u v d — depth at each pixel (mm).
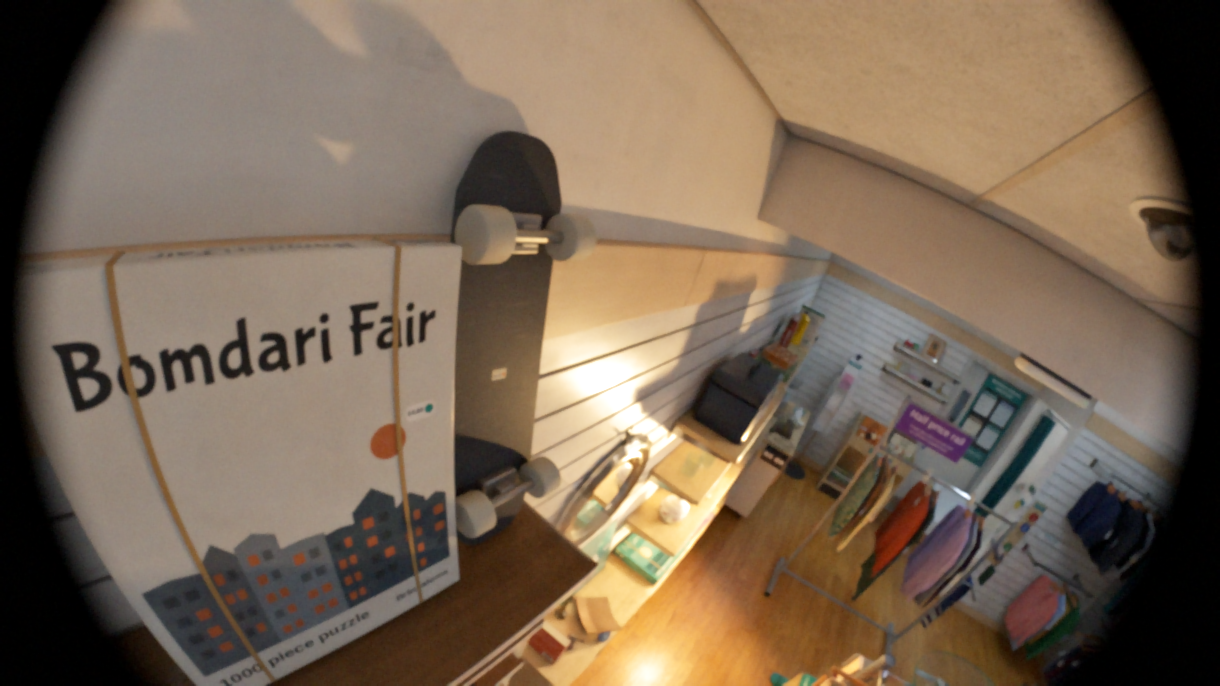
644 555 1847
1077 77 209
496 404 492
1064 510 2013
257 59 191
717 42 622
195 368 182
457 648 379
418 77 301
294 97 228
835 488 3947
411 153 336
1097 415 1852
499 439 514
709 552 2920
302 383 252
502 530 576
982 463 3316
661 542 1624
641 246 692
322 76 237
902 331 3742
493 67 353
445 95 331
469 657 374
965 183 713
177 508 176
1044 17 179
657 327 941
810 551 3141
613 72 481
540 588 501
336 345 270
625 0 426
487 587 475
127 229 164
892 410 3875
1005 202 658
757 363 1539
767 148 1050
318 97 243
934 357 3481
